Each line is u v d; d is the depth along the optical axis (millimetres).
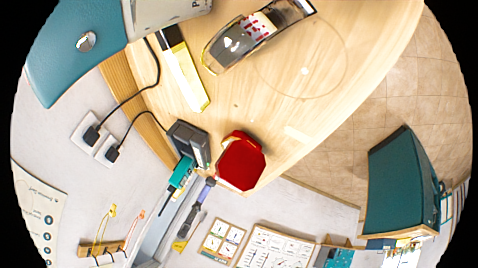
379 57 73
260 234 1791
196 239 1659
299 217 2017
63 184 136
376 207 714
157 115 385
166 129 443
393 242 439
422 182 355
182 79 173
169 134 308
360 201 2010
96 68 163
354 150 1246
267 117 213
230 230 1787
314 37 97
